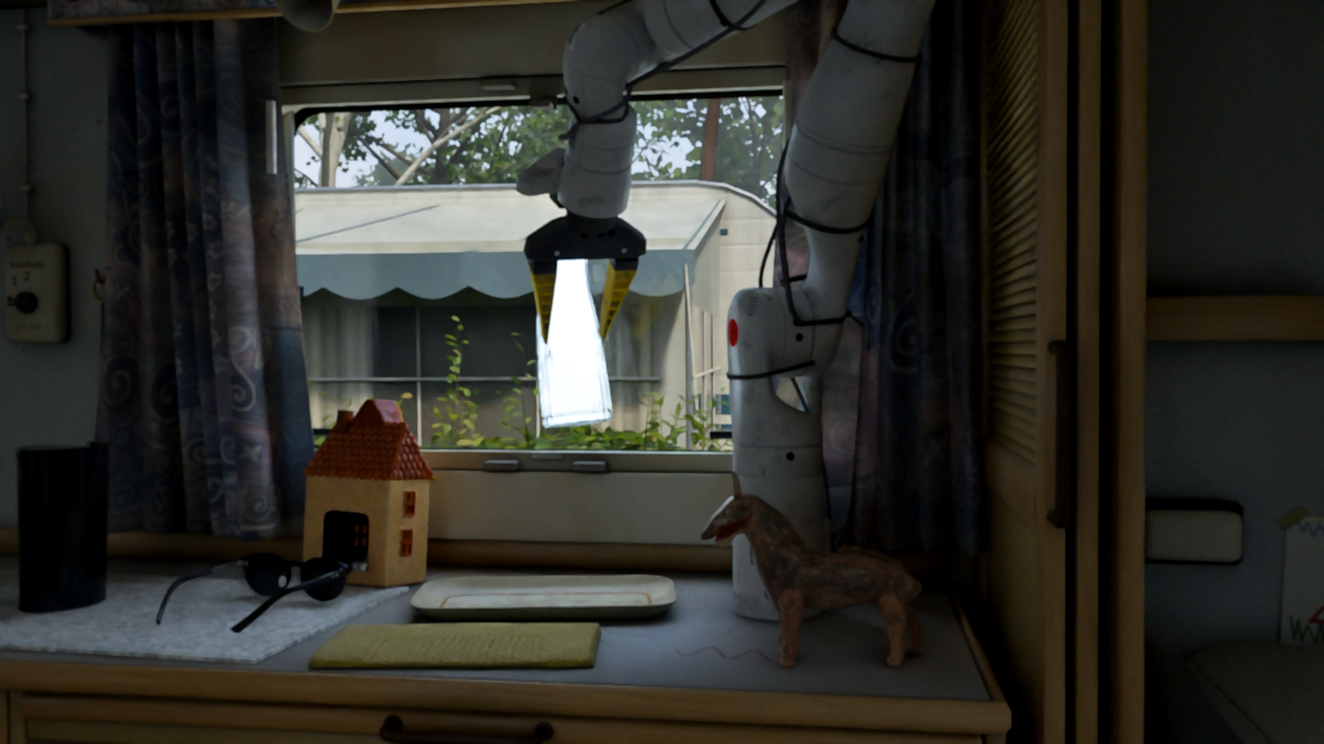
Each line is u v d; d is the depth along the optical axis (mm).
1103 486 935
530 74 1409
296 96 1465
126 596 1264
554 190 1231
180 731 1012
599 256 1271
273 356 1438
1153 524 1286
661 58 1144
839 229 1076
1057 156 886
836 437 1302
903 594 988
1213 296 1241
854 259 1111
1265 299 1231
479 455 1440
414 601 1181
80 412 1544
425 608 1144
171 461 1469
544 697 936
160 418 1445
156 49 1388
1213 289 1321
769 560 992
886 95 1012
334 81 1447
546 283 1278
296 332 1426
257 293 1408
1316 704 942
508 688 943
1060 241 888
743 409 1163
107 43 1480
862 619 1159
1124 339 871
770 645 1061
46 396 1551
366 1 1309
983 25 1307
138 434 1471
